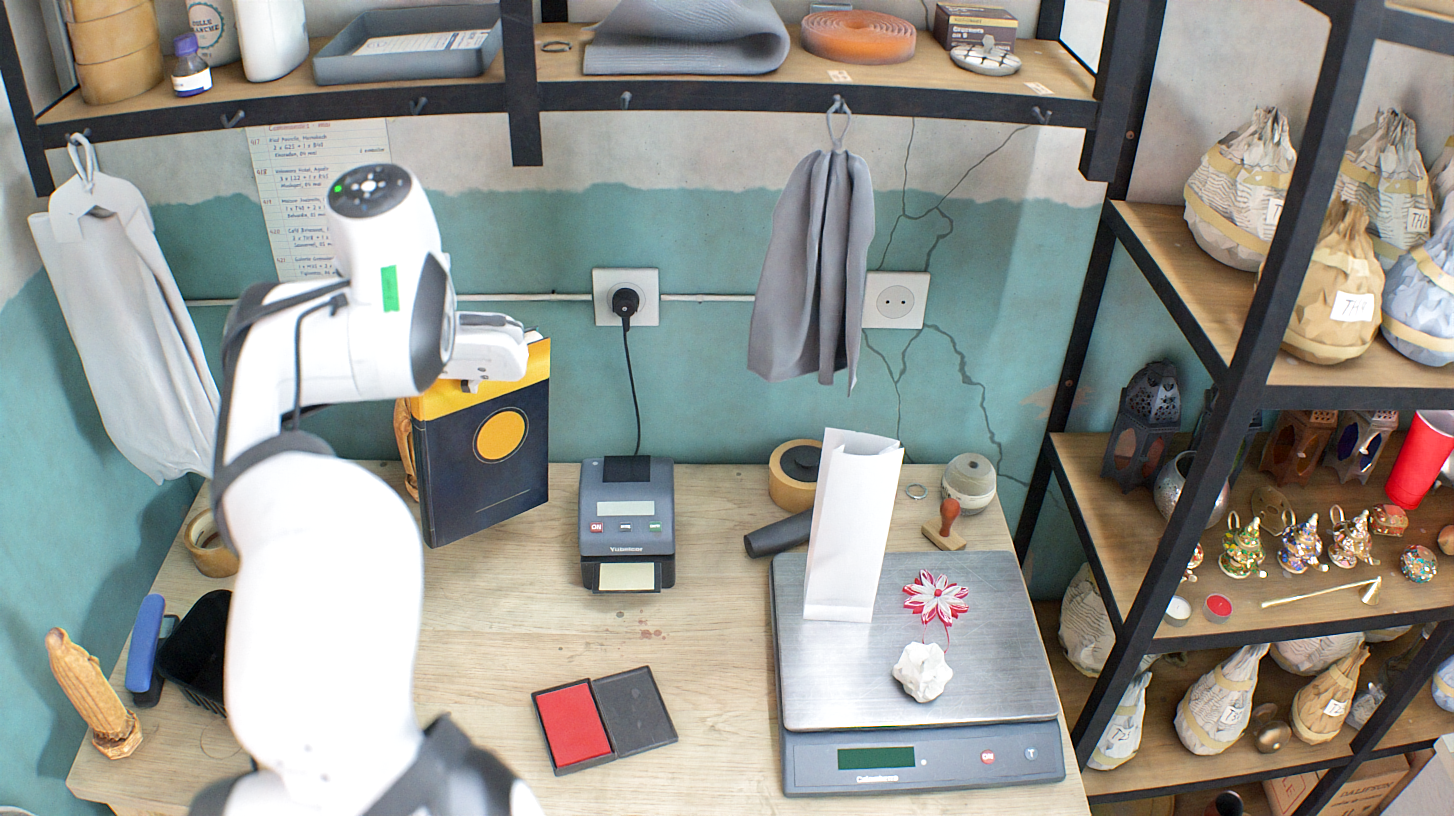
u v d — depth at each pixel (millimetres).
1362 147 985
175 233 1156
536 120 864
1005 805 975
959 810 972
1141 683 1240
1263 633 1086
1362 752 1317
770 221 1182
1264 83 1061
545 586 1216
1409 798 1344
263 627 450
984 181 1151
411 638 509
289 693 430
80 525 1108
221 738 996
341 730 441
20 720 936
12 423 961
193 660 1051
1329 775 1390
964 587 1148
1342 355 851
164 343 966
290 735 432
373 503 530
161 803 918
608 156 1124
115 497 1201
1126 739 1287
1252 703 1431
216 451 576
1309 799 1440
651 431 1380
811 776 981
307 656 442
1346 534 1151
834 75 882
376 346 681
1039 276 1235
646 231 1187
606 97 856
